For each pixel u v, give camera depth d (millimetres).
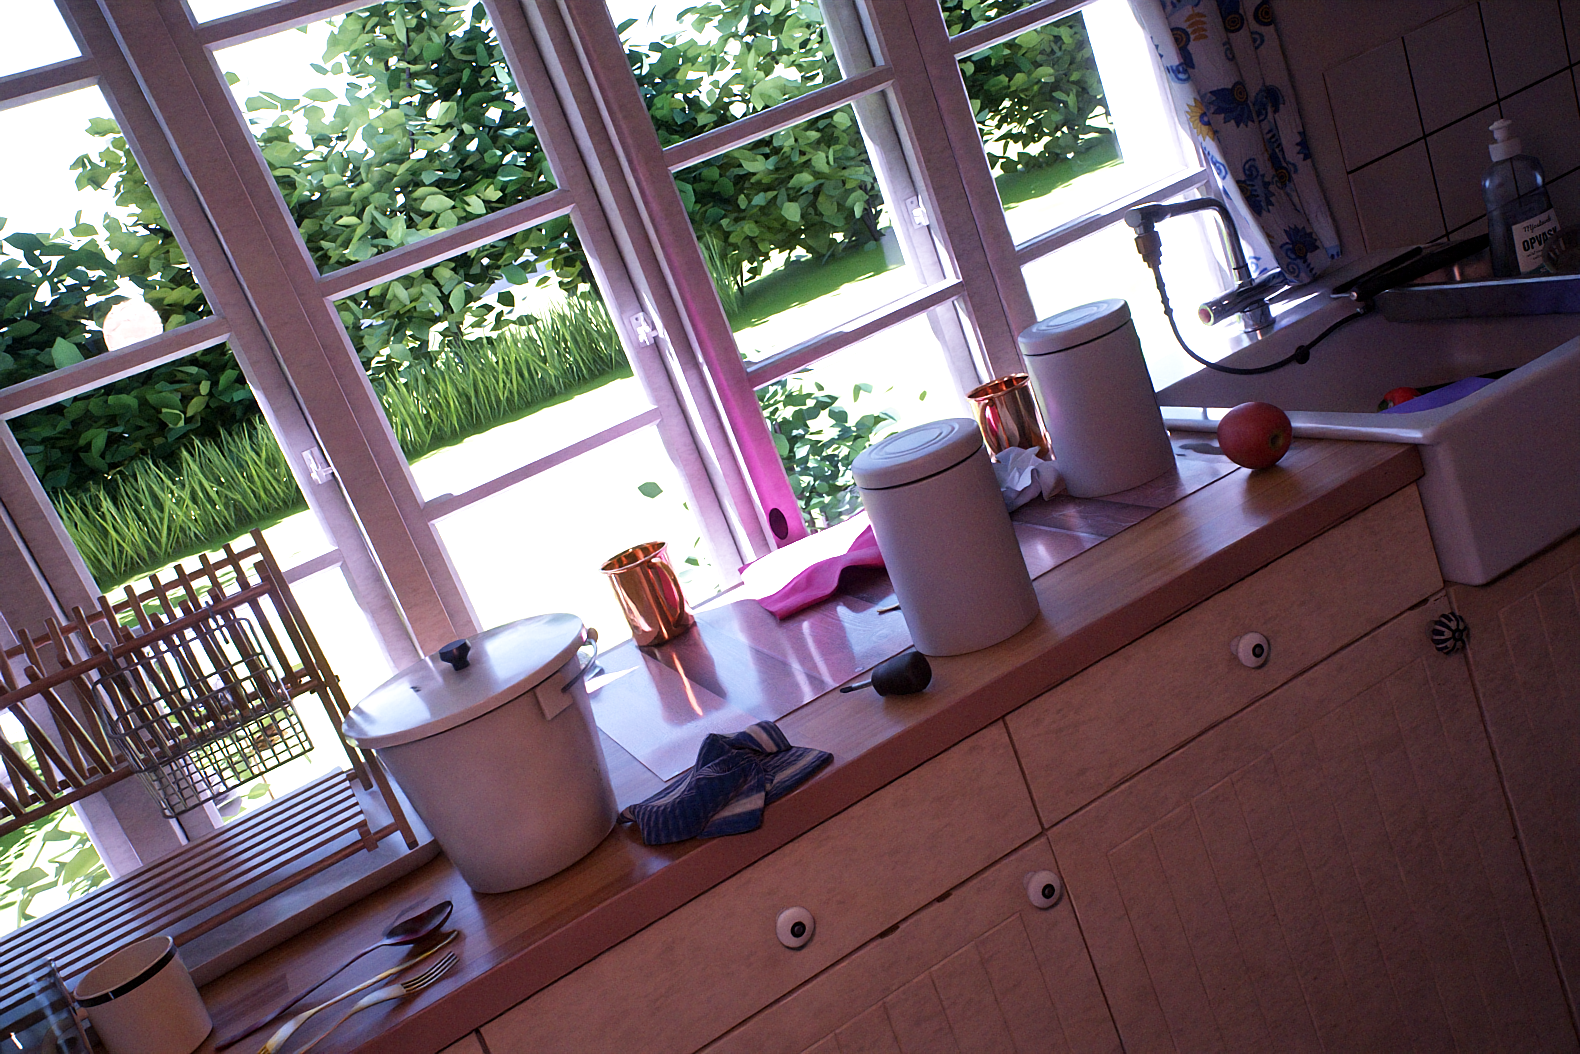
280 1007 1153
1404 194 2231
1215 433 1669
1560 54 2326
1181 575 1318
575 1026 1133
